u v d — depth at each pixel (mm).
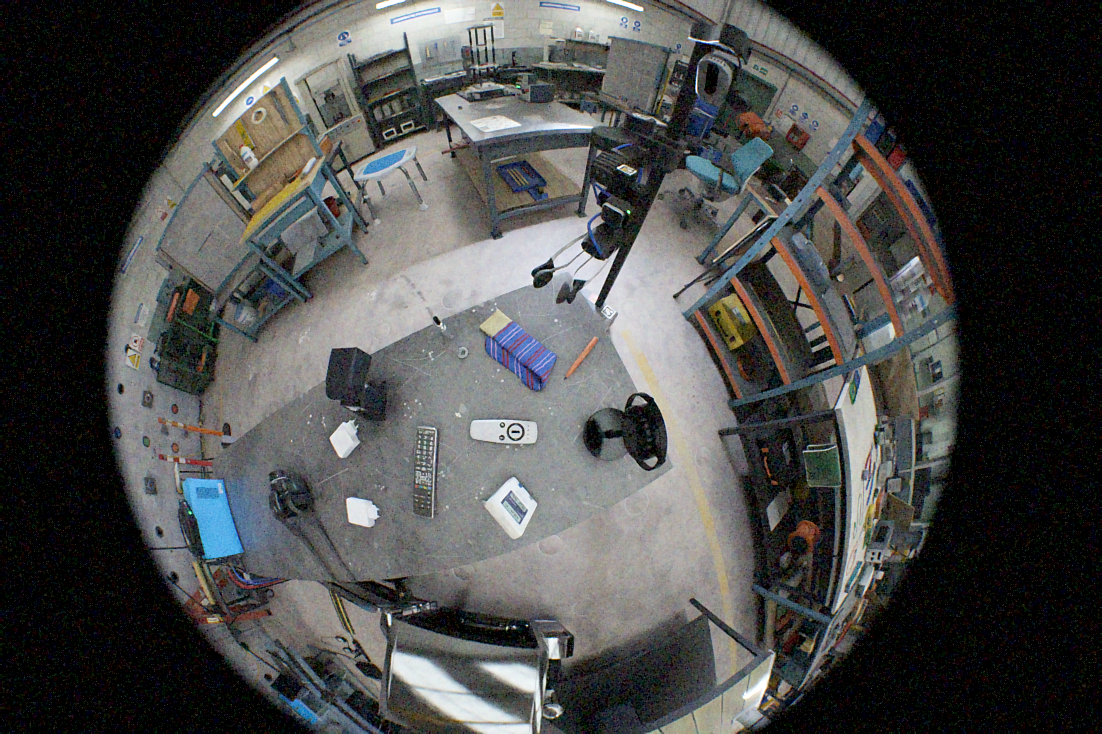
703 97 189
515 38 1352
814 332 1446
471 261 1510
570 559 1000
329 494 434
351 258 1560
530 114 978
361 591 610
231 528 289
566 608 897
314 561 359
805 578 542
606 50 1648
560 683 534
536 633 585
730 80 111
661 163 437
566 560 999
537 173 1515
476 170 1581
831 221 439
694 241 1644
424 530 429
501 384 530
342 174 2129
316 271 1542
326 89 899
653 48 713
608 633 818
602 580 954
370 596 600
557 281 610
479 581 950
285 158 635
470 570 969
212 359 1279
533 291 599
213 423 1054
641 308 1420
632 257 1545
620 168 344
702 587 878
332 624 672
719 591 845
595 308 1231
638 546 1011
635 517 1065
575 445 493
